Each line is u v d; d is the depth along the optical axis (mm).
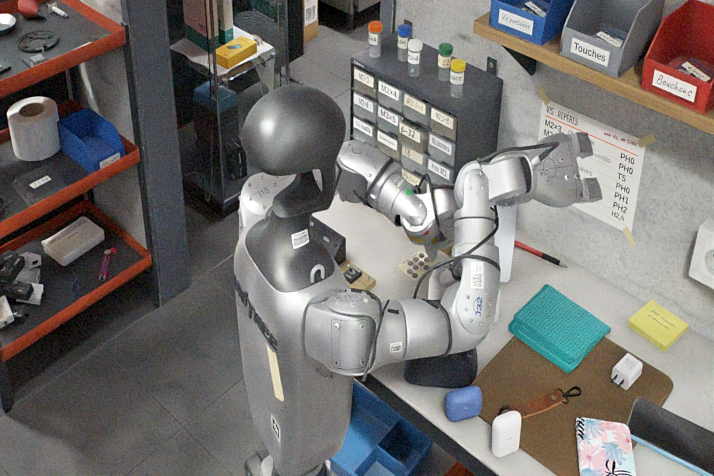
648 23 1317
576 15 1347
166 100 2709
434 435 1340
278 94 1101
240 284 1242
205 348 2824
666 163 1438
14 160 2685
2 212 2451
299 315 1136
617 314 1525
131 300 2997
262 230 1201
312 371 1180
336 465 1683
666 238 1484
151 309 2963
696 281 1470
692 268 1422
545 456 1280
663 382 1396
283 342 1153
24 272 2740
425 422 1346
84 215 3071
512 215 1520
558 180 1228
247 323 1250
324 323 1115
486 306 1168
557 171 1230
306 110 1089
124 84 2674
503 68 1614
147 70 2615
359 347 1107
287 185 1327
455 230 1206
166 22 2621
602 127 1501
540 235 1680
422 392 1379
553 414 1341
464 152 1586
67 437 2542
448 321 1153
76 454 2495
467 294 1163
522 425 1324
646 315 1508
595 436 1287
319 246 1198
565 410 1348
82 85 2881
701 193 1411
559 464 1269
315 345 1130
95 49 2448
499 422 1253
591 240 1597
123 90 2691
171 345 2833
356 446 1753
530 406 1348
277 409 1232
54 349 2813
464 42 1661
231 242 3250
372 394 1802
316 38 4583
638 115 1447
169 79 2692
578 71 1329
